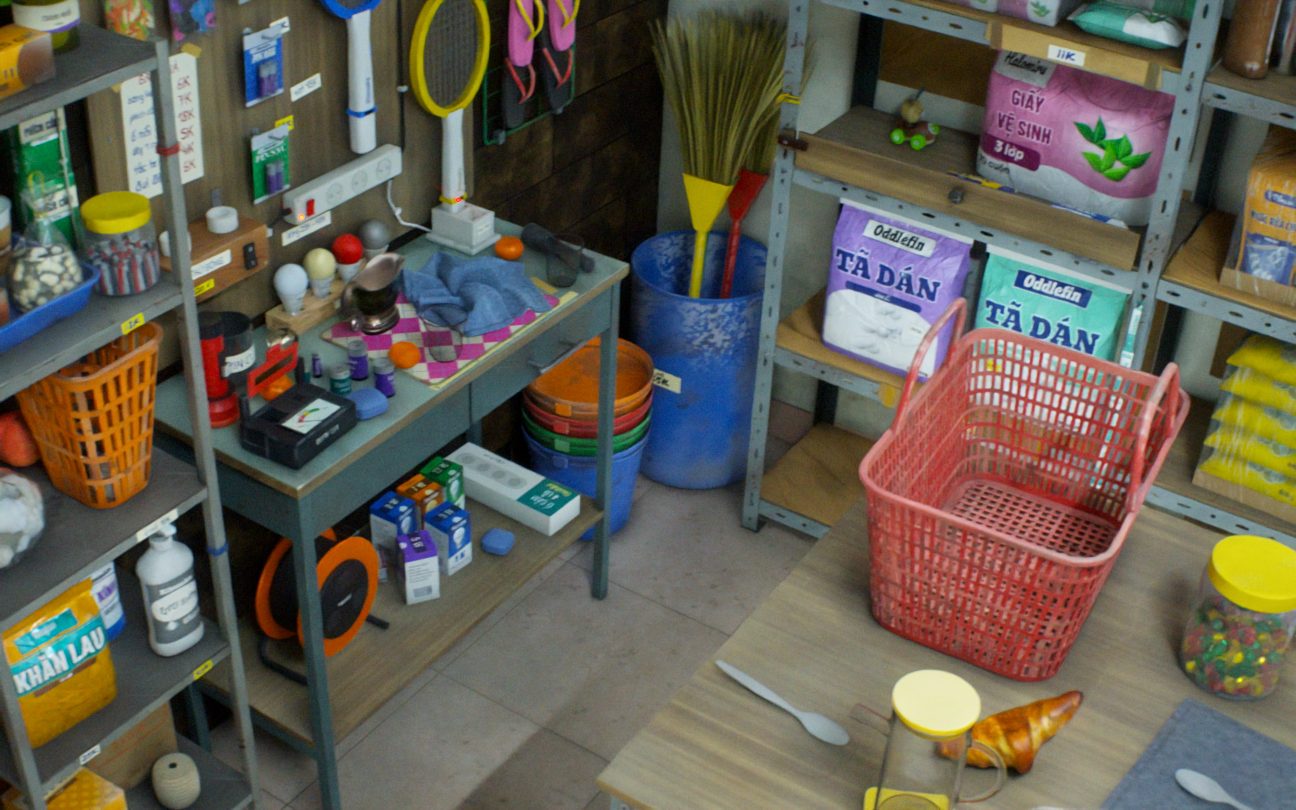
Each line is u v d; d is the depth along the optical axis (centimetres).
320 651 251.8
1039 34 269.1
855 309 322.5
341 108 267.9
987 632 172.6
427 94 279.0
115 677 225.8
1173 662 178.4
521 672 316.3
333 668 279.6
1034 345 198.3
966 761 161.7
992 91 298.5
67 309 195.8
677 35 357.2
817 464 365.8
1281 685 175.5
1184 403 186.9
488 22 287.2
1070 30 271.3
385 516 300.2
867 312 321.2
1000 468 206.5
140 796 253.3
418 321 273.1
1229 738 167.3
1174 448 305.2
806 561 191.9
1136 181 287.4
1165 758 164.5
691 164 346.7
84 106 220.4
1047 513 201.7
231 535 283.9
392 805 284.1
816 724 166.7
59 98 176.8
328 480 239.2
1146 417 164.2
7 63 172.4
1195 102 258.5
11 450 219.2
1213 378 319.0
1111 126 284.3
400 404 251.4
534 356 279.3
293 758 292.6
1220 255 284.4
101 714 223.5
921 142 316.4
